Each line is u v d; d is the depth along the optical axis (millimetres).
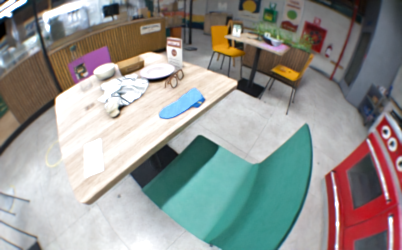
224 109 1616
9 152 744
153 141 349
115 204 809
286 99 1891
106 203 798
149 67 623
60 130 343
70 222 598
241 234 272
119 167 288
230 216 437
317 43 2756
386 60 958
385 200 220
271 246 150
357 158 583
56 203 656
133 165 305
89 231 608
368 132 1438
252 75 1837
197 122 1447
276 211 243
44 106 1398
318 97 2099
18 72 738
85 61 841
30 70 931
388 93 954
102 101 459
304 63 1796
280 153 432
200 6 4534
